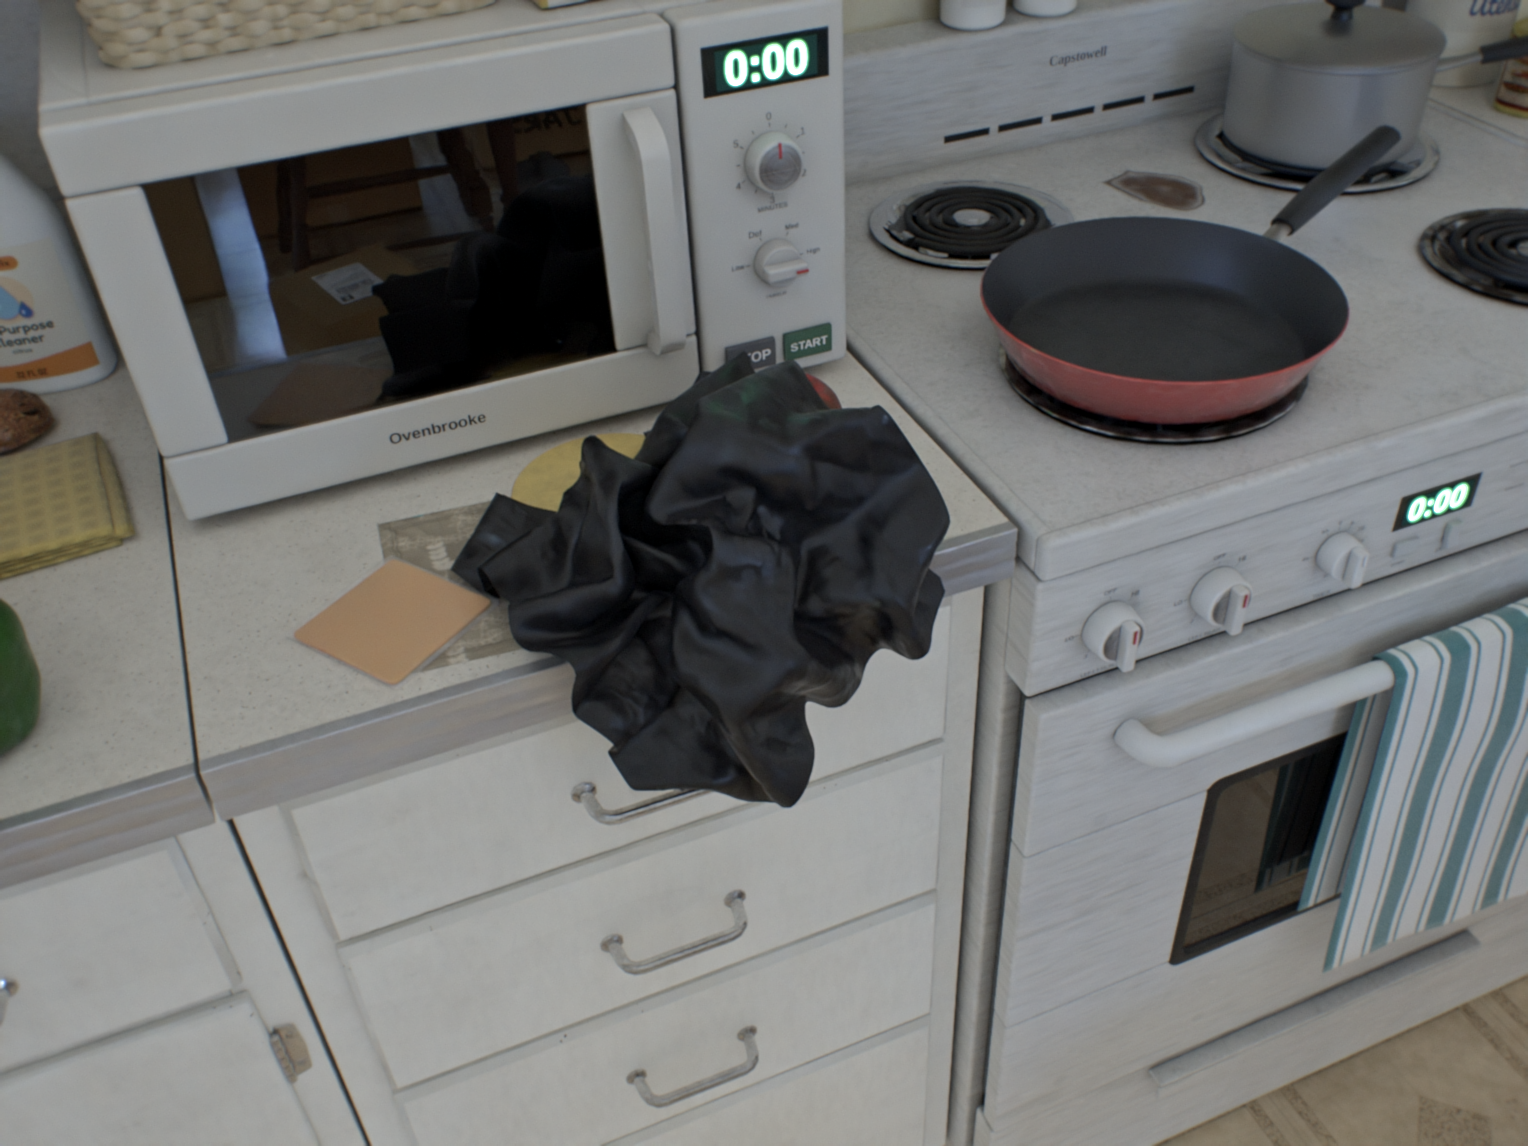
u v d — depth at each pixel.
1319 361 1.033
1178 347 1.024
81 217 0.772
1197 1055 1.355
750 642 0.777
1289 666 1.033
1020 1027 1.189
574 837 0.921
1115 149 1.366
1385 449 0.945
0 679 0.725
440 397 0.923
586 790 0.894
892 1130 1.328
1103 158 1.350
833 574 0.825
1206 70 1.411
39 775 0.748
